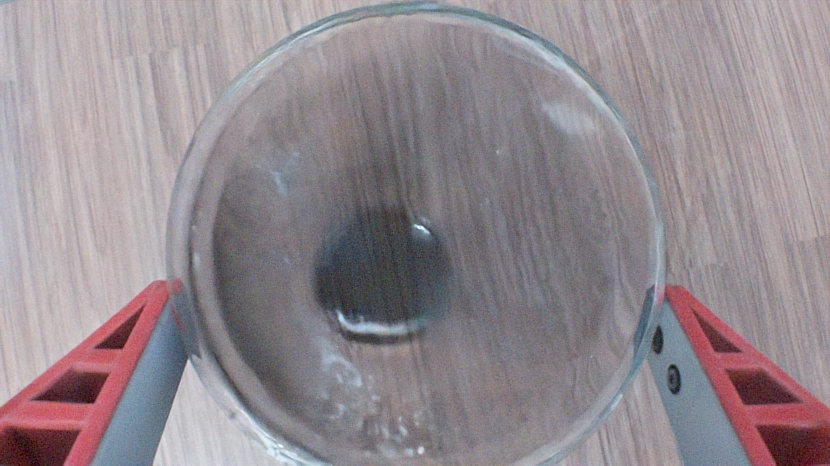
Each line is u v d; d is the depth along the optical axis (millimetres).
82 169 194
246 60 206
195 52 204
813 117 238
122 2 202
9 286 186
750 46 237
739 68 235
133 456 84
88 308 189
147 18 203
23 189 190
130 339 92
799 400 86
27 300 187
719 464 83
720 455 83
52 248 190
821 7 245
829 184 235
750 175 230
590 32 226
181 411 190
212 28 206
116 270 192
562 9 226
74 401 88
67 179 193
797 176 233
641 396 213
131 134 198
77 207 192
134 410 85
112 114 197
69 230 191
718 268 223
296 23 210
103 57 199
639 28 230
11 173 190
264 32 208
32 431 79
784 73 238
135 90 199
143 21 202
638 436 211
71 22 199
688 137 228
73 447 74
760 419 82
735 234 226
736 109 232
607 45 227
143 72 200
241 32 207
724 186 228
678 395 98
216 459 190
